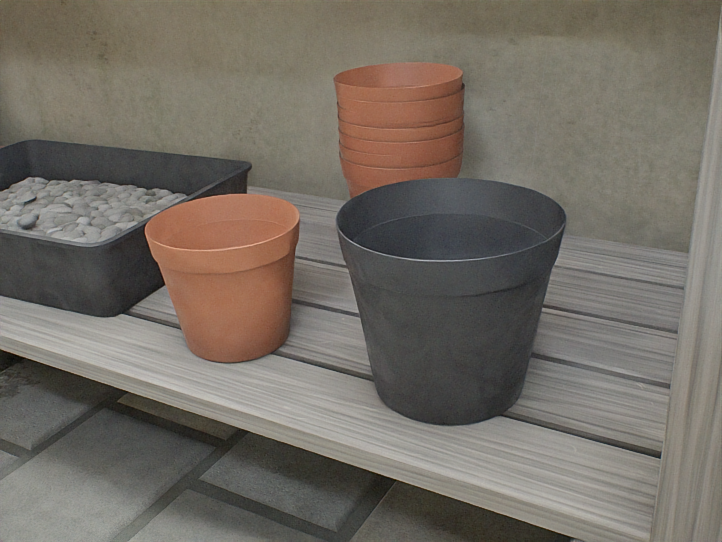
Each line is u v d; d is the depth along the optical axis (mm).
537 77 754
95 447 770
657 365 558
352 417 519
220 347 579
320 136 902
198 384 563
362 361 581
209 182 823
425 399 497
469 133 810
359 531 654
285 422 519
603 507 434
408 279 448
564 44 730
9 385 878
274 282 566
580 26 717
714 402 362
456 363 477
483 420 507
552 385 542
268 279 560
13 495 713
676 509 394
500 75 771
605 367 561
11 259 673
